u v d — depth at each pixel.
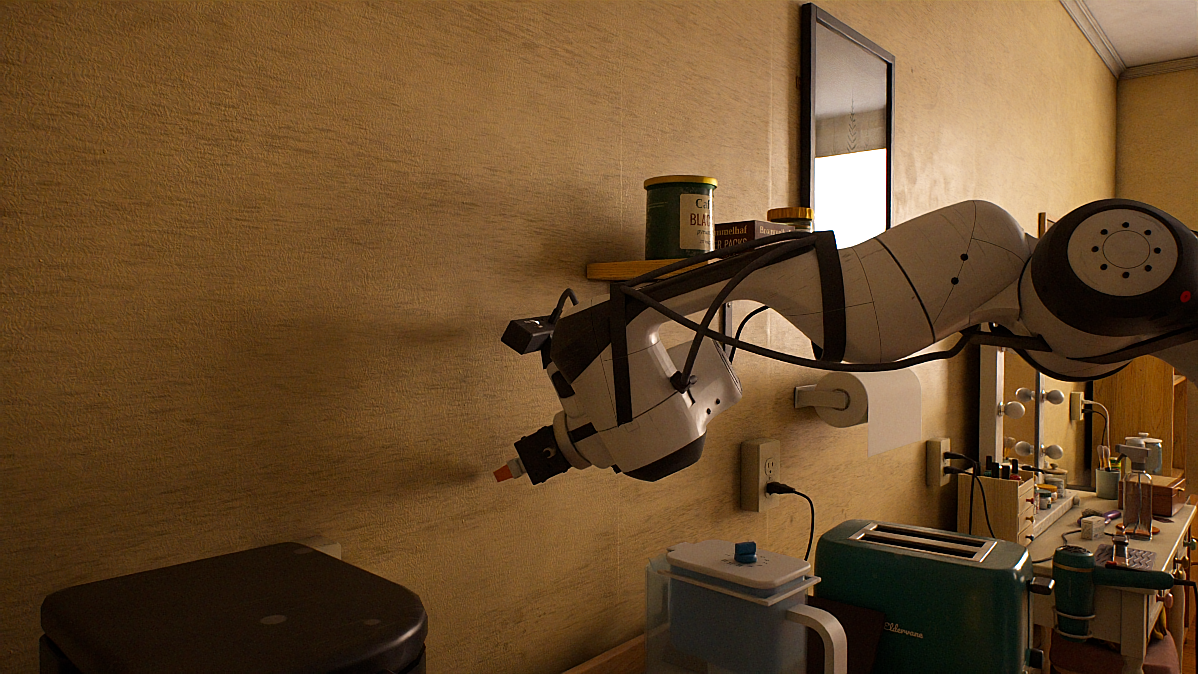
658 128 1.165
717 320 1.293
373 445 0.811
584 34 1.041
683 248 0.982
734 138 1.324
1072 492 2.591
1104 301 0.569
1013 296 0.667
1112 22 3.452
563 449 0.853
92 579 0.622
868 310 0.674
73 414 0.611
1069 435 3.382
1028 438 2.524
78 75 0.610
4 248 0.576
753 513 1.390
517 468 0.869
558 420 0.865
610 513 1.097
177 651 0.424
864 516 1.755
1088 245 0.577
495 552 0.939
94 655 0.431
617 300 0.716
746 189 1.355
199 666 0.406
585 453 0.838
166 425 0.661
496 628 0.942
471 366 0.907
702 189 0.990
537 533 0.991
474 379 0.910
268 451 0.728
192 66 0.672
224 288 0.695
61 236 0.603
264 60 0.719
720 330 1.300
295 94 0.742
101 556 0.626
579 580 1.051
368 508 0.808
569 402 0.845
